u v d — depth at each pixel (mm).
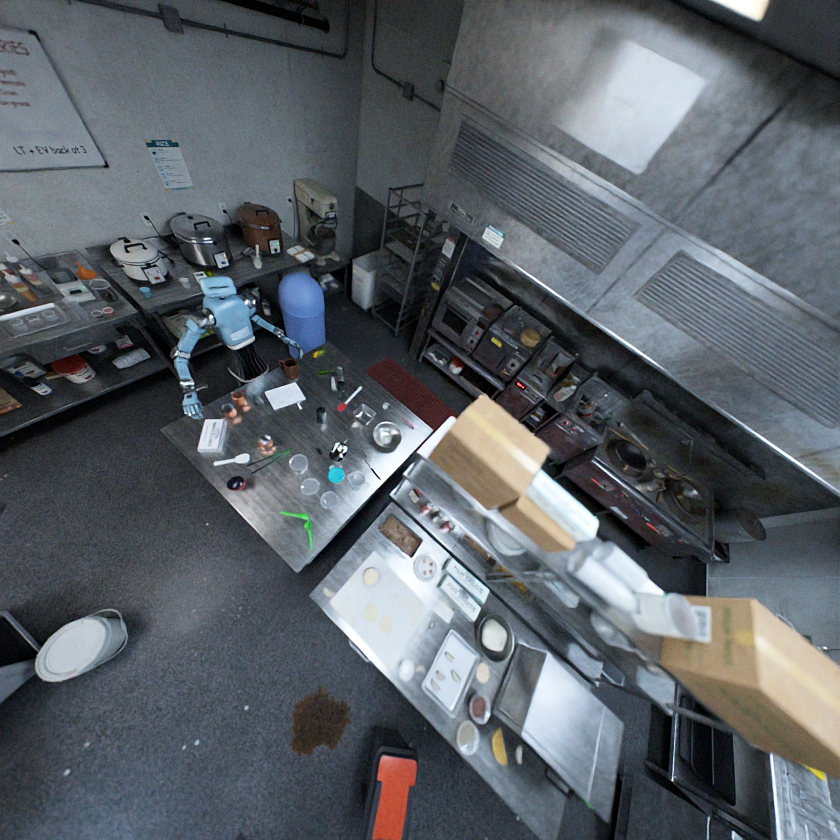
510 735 1527
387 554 1820
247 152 2675
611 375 3257
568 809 2085
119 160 2112
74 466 2306
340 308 4193
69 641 1675
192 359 3092
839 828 1726
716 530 3062
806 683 941
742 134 1194
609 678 1940
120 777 1621
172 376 2930
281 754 1833
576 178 1587
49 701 1686
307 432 2138
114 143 2043
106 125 1965
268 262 2949
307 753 1866
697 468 3213
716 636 1071
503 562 1540
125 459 2432
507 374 3236
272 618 2167
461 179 1936
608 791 1288
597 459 3036
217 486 1779
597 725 1407
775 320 1448
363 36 2773
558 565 1265
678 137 1297
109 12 1706
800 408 1585
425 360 4135
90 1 1627
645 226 1534
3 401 2133
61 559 2008
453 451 1188
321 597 1605
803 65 1037
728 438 2921
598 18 1239
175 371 2825
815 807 1766
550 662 1493
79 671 1612
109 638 1735
